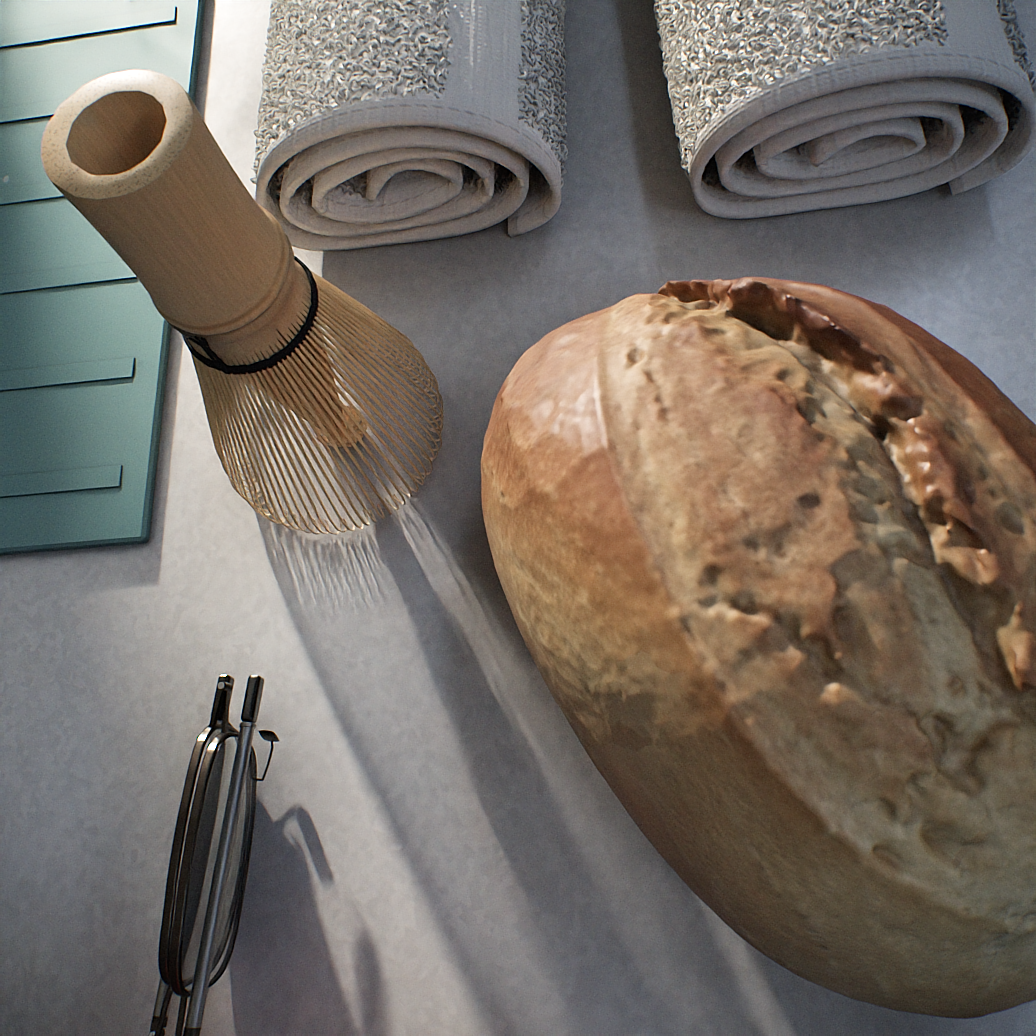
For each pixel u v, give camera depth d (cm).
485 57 22.3
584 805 20.1
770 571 13.2
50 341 26.0
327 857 20.5
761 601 13.1
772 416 14.1
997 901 12.8
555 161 23.1
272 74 23.7
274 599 22.8
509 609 21.8
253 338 17.1
